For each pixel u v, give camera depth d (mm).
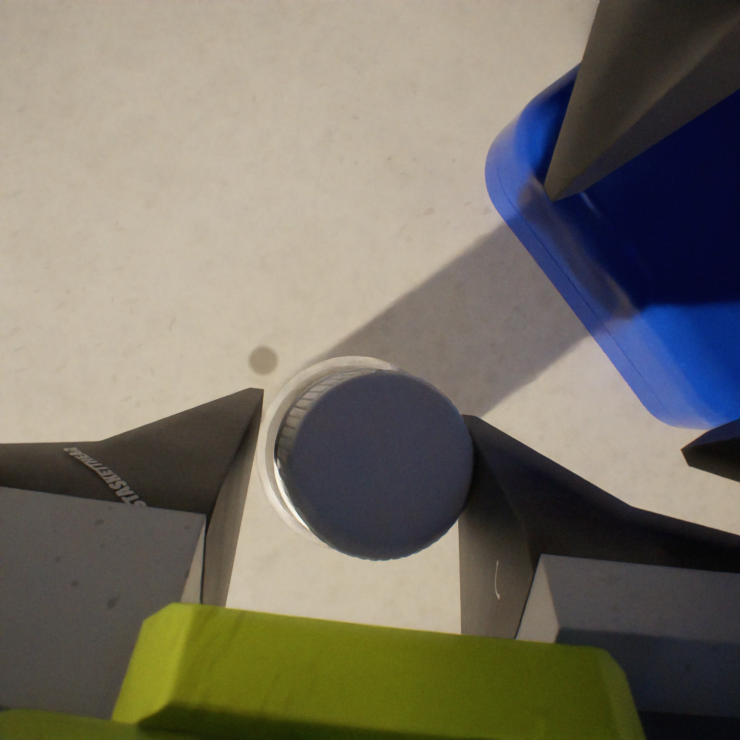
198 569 87
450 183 214
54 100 200
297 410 135
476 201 214
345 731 51
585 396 217
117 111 202
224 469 103
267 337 206
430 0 214
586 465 217
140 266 202
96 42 202
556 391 216
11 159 198
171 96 204
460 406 212
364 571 207
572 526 100
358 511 126
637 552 96
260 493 204
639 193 183
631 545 97
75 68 201
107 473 95
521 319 215
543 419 215
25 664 67
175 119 204
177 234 203
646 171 184
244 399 139
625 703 59
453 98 214
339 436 126
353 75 211
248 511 204
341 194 209
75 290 199
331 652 56
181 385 202
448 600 210
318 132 209
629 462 218
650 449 219
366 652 57
